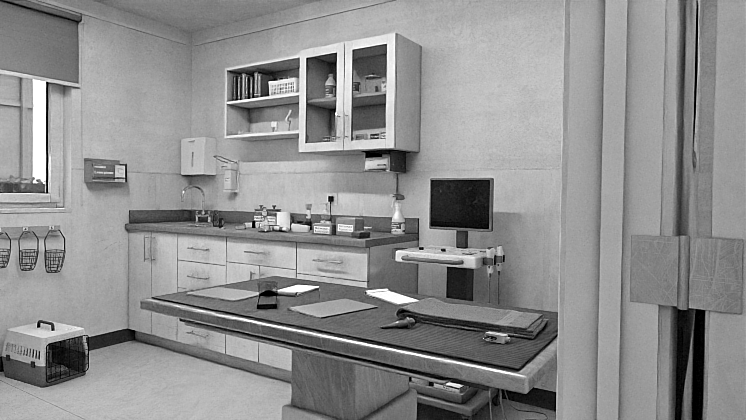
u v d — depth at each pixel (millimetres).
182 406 2796
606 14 705
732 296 634
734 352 636
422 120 3238
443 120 3159
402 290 3097
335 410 1384
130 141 3996
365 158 3203
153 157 4164
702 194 2433
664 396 697
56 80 3513
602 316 710
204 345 3505
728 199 638
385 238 2922
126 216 3981
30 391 2978
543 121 2832
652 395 687
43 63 3451
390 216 3370
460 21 3094
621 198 696
